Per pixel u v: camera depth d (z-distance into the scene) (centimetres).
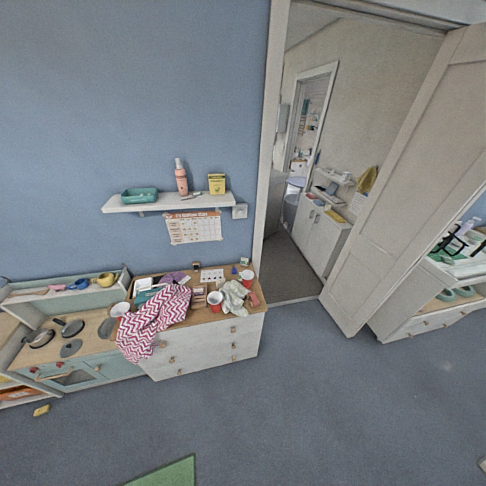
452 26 73.0
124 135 69.7
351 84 148.8
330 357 151.2
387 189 110.8
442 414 125.8
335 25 158.9
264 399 126.9
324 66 175.4
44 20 50.1
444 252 131.1
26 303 102.4
